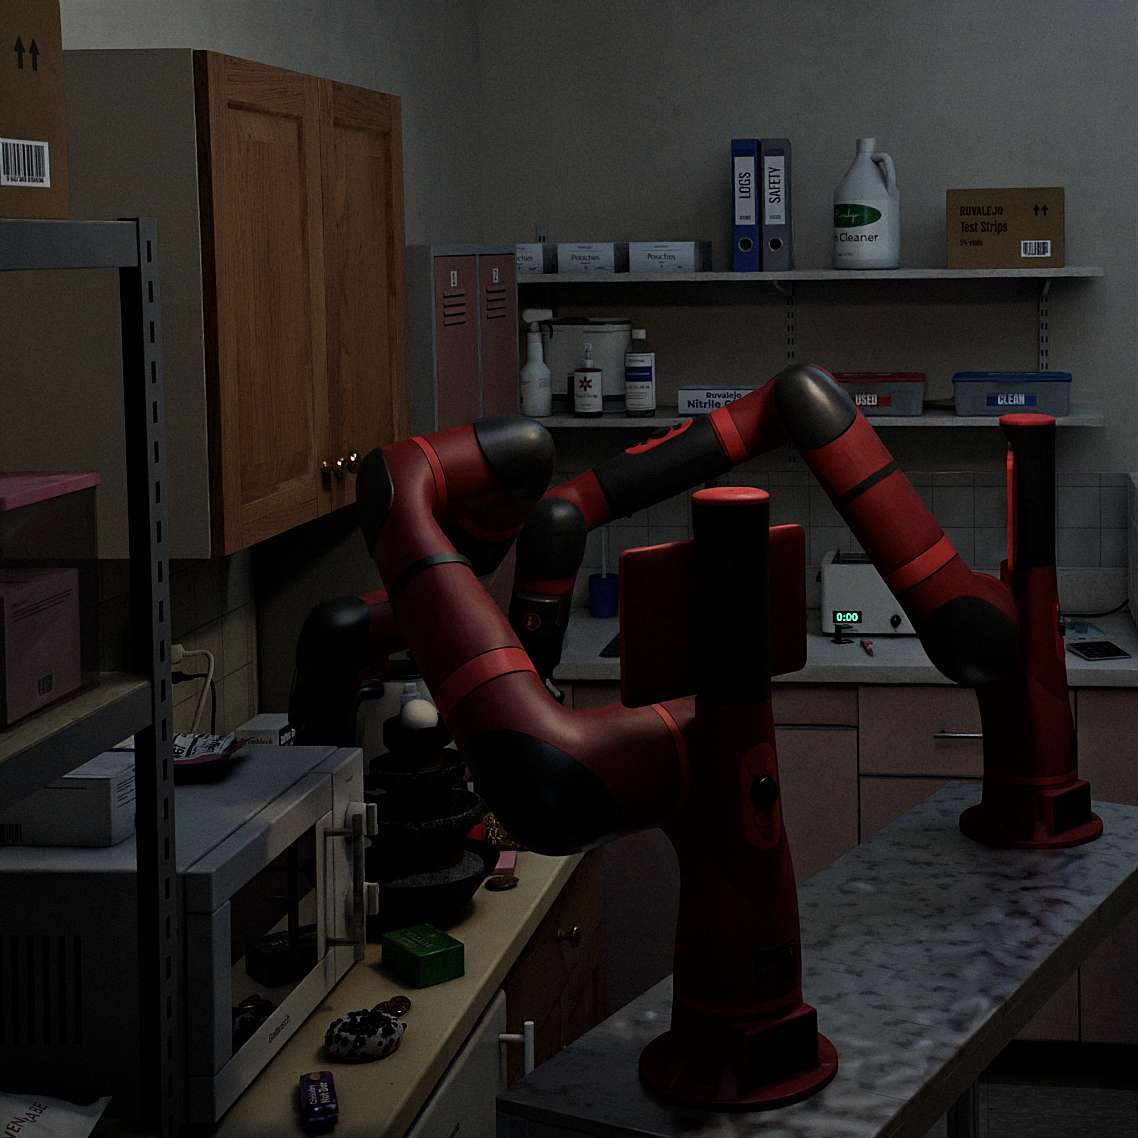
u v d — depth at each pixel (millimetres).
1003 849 2724
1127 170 4507
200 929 1934
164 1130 1850
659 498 2761
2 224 1549
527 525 2603
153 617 1812
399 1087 2048
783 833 2007
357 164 2847
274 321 2514
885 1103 1944
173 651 2749
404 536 2041
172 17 2923
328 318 2714
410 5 4115
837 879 2605
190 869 1936
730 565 1956
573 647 4245
